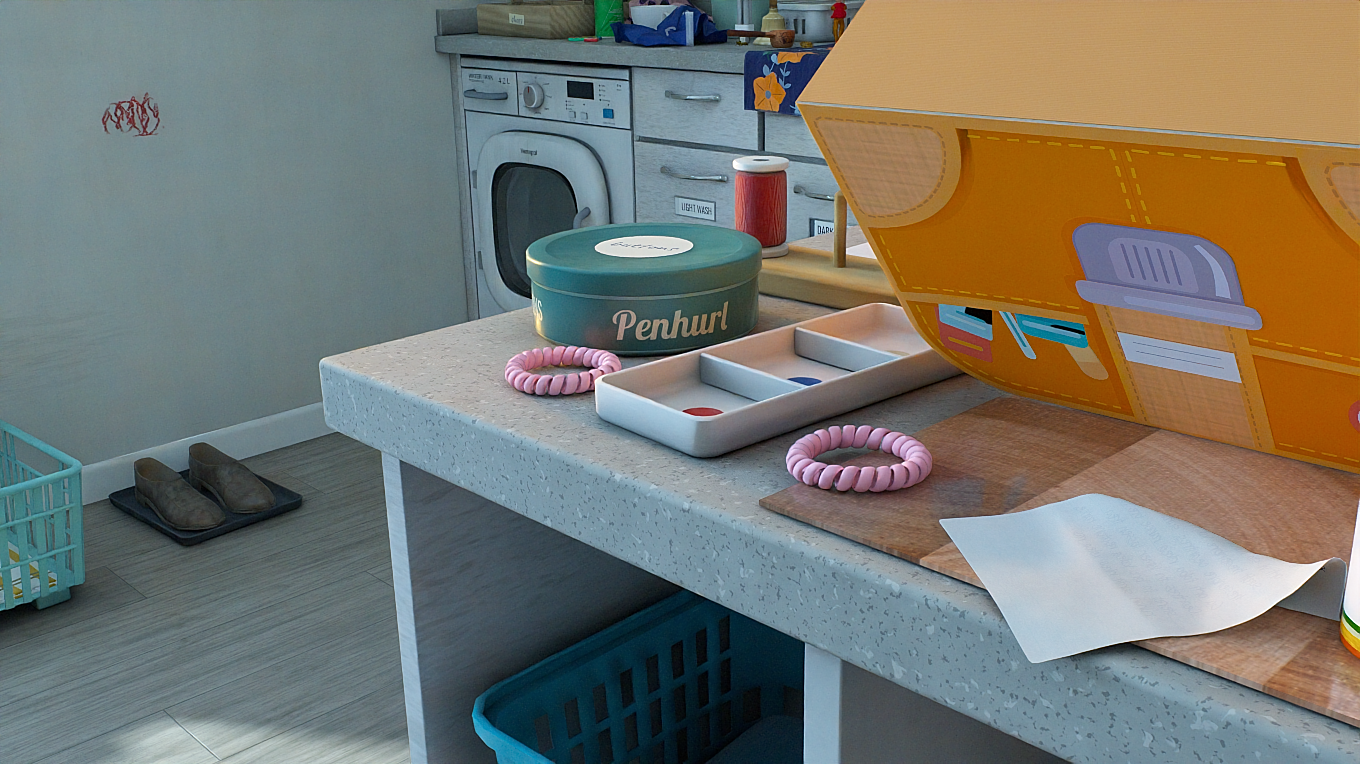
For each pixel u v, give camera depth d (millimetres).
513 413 592
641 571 830
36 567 2449
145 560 2568
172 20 2762
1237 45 414
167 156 2814
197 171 2867
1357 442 481
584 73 2897
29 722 2032
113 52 2692
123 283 2805
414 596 709
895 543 450
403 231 3263
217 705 2067
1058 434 545
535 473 562
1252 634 386
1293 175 391
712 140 2646
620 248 707
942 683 425
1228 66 410
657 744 826
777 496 490
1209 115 401
